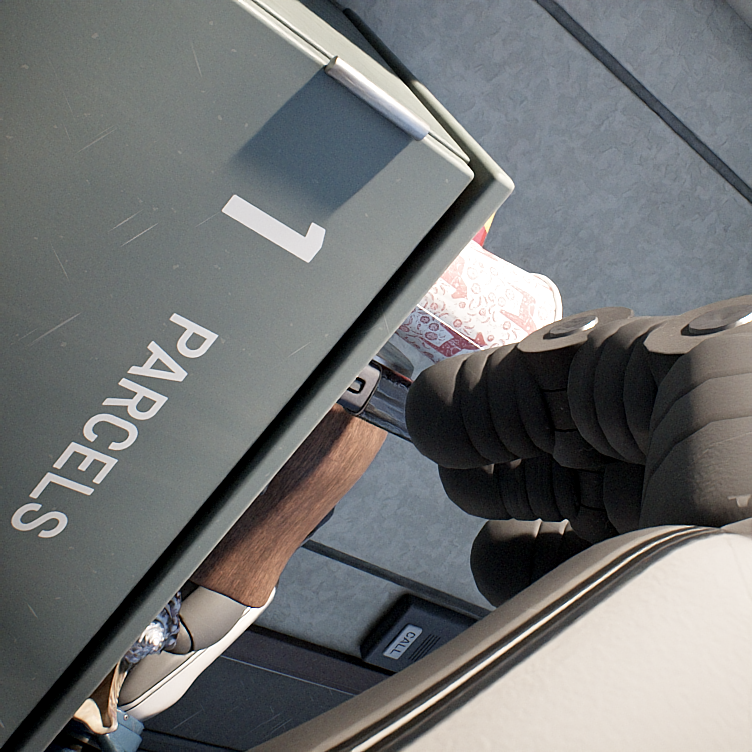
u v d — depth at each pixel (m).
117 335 0.363
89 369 0.365
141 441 0.387
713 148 0.910
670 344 0.099
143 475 0.395
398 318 0.398
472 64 0.784
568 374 0.118
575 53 0.813
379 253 0.388
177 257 0.358
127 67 0.322
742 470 0.061
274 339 0.388
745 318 0.098
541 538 0.164
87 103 0.322
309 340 0.394
